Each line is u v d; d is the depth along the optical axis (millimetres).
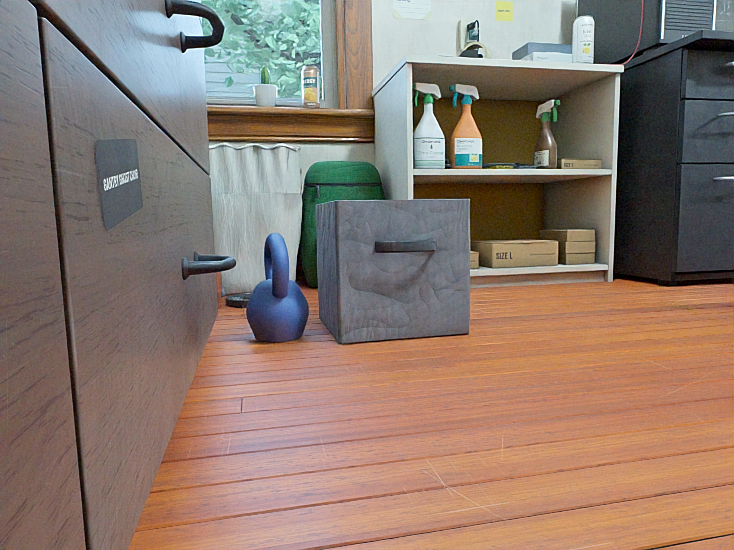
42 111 166
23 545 140
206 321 662
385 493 442
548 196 2095
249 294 1531
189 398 689
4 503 131
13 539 135
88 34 219
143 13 341
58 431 167
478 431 565
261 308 970
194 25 683
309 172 1728
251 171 1568
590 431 559
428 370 793
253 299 989
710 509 409
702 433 548
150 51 360
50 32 176
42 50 174
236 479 471
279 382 749
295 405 655
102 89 236
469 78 1714
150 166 341
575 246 1775
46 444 158
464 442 538
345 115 1923
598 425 575
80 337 192
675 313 1197
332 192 1716
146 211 321
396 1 1962
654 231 1657
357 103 1955
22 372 144
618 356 848
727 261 1618
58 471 166
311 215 1708
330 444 540
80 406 190
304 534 387
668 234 1601
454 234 992
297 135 1923
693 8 1614
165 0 434
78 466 191
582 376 748
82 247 199
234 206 1571
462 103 1631
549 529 387
